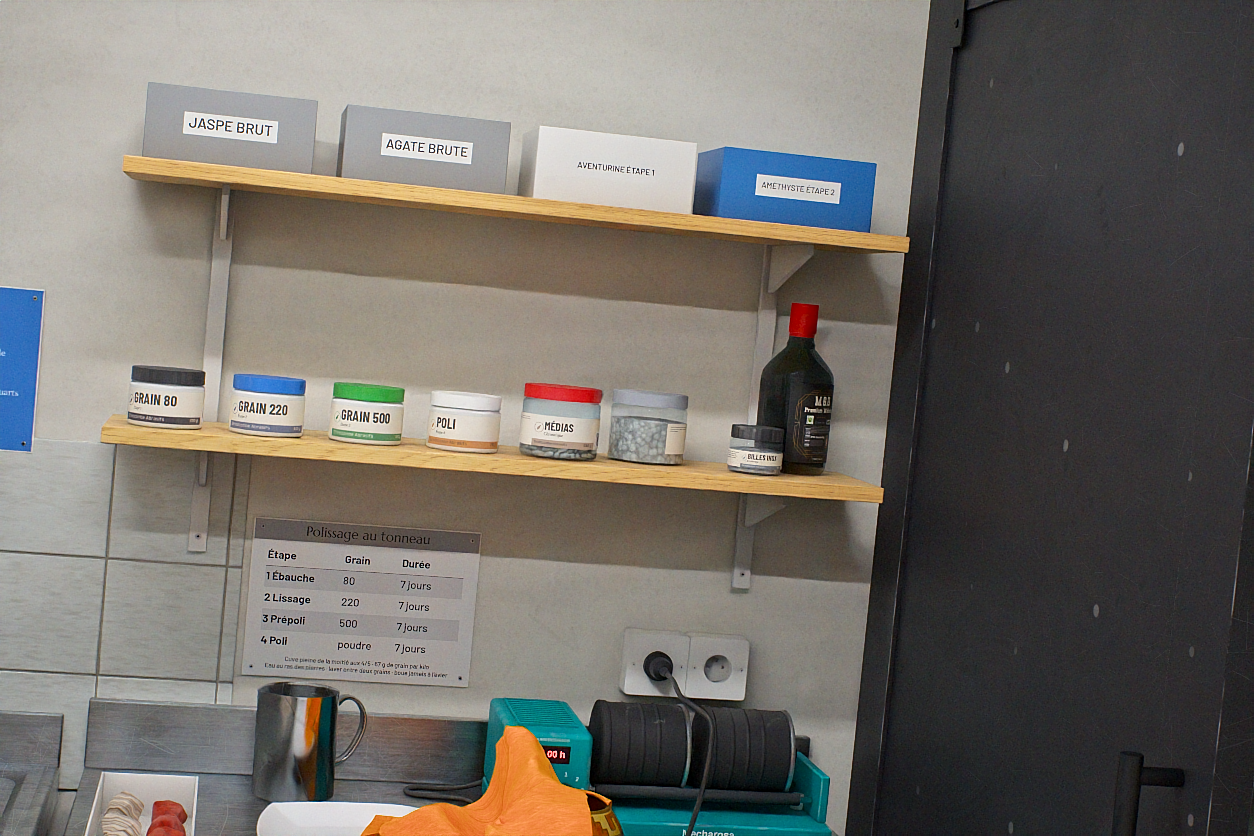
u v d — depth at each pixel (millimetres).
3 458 2583
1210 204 1901
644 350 2734
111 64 2575
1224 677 1785
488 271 2686
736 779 2567
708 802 2623
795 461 2644
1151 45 2055
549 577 2733
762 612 2793
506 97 2674
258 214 2624
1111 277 2103
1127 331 2055
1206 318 1873
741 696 2752
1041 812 2165
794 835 2532
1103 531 2071
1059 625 2159
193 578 2639
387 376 2671
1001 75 2461
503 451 2583
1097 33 2190
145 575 2627
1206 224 1905
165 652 2639
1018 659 2261
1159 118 2023
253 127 2422
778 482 2551
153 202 2598
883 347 2798
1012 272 2373
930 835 2485
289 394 2468
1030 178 2343
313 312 2647
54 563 2604
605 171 2507
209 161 2416
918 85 2780
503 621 2725
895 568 2670
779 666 2804
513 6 2667
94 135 2578
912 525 2642
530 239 2694
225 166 2394
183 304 2614
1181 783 1841
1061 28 2289
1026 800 2207
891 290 2794
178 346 2617
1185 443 1910
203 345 2623
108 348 2601
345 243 2648
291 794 2532
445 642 2708
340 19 2626
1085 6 2227
